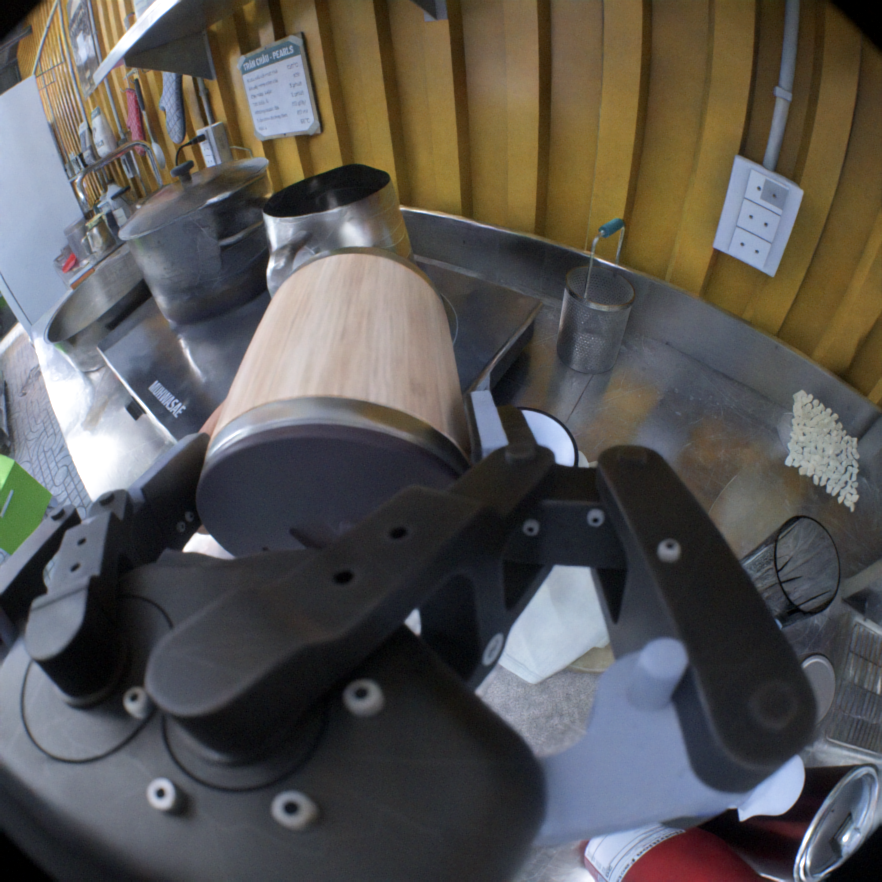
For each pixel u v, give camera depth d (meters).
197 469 0.109
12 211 0.909
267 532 0.107
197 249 0.413
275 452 0.084
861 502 0.330
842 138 0.169
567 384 0.477
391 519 0.051
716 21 0.169
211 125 0.674
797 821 0.075
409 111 0.505
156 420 0.405
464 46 0.373
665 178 0.384
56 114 1.098
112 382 0.566
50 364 0.652
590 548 0.067
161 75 0.630
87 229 1.024
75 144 1.231
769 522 0.345
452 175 0.545
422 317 0.132
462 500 0.053
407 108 0.502
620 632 0.053
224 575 0.052
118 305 0.544
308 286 0.129
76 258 1.059
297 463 0.087
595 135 0.396
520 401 0.467
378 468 0.090
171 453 0.102
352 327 0.109
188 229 0.388
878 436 0.303
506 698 0.285
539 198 0.505
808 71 0.147
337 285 0.126
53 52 0.604
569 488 0.069
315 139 0.638
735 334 0.422
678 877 0.088
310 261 0.149
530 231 0.549
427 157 0.563
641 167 0.393
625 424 0.438
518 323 0.438
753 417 0.428
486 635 0.058
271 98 0.560
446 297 0.474
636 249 0.488
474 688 0.059
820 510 0.340
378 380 0.097
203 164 0.867
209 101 0.661
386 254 0.152
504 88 0.405
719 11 0.156
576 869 0.179
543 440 0.335
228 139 0.717
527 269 0.566
